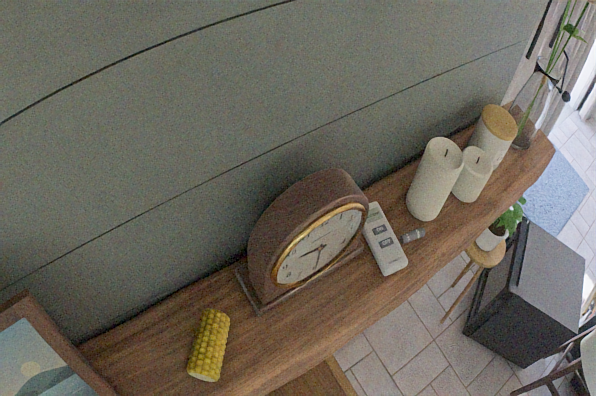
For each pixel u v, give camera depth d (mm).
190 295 600
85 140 330
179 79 350
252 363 549
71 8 242
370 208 679
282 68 416
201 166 450
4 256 349
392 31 472
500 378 1759
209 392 524
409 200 693
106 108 323
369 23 439
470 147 697
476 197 714
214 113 406
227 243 599
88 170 355
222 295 603
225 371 540
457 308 1983
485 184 748
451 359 1829
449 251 689
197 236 541
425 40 525
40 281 410
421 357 1838
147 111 353
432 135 767
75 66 276
